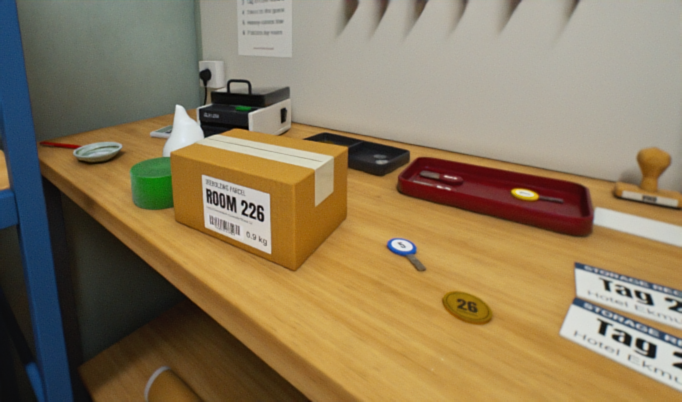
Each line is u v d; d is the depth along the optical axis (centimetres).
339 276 37.6
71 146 84.7
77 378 101.4
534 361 27.3
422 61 74.0
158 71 121.7
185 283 40.7
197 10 127.7
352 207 51.9
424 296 34.3
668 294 33.0
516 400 24.5
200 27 127.9
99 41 107.1
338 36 87.0
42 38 96.6
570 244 41.3
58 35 99.2
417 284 35.9
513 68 63.3
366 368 27.3
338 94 89.4
